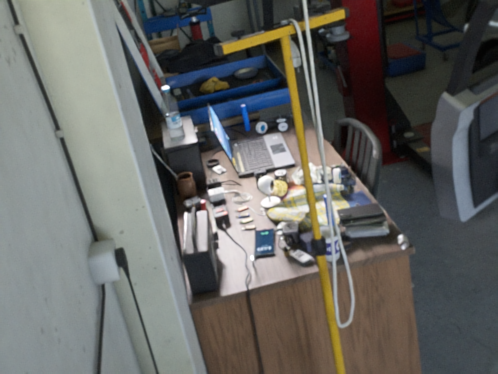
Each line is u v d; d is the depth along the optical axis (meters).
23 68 1.041
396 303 1.895
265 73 3.587
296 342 1.888
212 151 2.777
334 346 1.599
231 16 7.251
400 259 1.836
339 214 1.960
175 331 1.453
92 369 1.024
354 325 1.900
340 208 2.092
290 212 2.032
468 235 3.036
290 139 2.733
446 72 5.227
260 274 1.837
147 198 1.324
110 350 1.192
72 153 1.248
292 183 2.335
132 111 1.462
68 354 0.906
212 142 2.877
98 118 1.230
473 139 2.532
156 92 2.959
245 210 2.214
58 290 0.930
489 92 2.463
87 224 1.250
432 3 5.537
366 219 1.919
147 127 3.161
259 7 7.266
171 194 3.153
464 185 2.617
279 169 2.462
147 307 1.415
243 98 3.044
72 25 1.155
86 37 1.167
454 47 5.447
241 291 1.782
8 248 0.756
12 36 1.022
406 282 1.871
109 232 1.328
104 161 1.266
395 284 1.867
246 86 3.308
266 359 1.894
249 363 1.889
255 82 3.440
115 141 1.254
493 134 2.596
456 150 2.524
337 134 2.735
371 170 2.365
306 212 2.001
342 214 1.956
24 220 0.844
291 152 2.602
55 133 1.153
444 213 2.684
